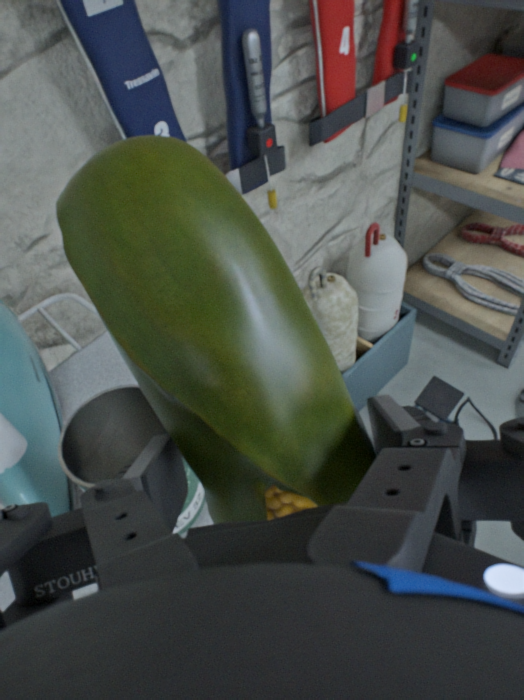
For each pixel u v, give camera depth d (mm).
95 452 342
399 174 1320
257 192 970
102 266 130
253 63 692
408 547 59
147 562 64
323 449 134
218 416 125
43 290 749
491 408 1379
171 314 124
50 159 659
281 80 870
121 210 126
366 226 1336
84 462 328
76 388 469
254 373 125
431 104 1256
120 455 370
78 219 133
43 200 680
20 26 561
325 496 130
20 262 702
